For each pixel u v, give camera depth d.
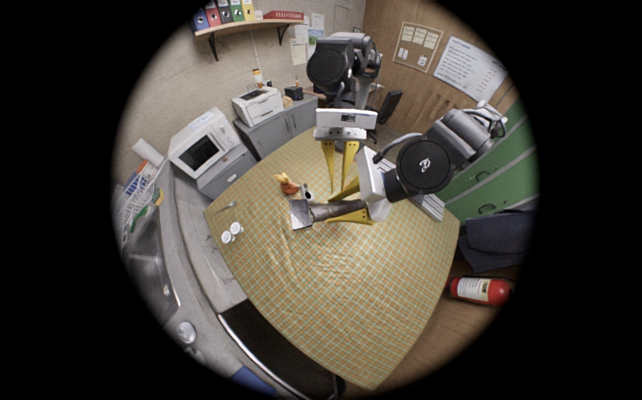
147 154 0.369
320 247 0.409
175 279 0.195
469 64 0.583
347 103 0.187
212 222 0.429
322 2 0.548
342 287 0.338
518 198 0.180
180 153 0.449
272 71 0.912
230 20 0.272
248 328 0.239
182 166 0.493
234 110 0.908
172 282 0.186
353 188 0.258
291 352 0.240
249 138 0.901
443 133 0.076
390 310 0.283
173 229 0.286
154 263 0.280
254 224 0.441
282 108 0.943
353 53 0.115
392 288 0.325
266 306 0.290
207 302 0.228
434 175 0.086
